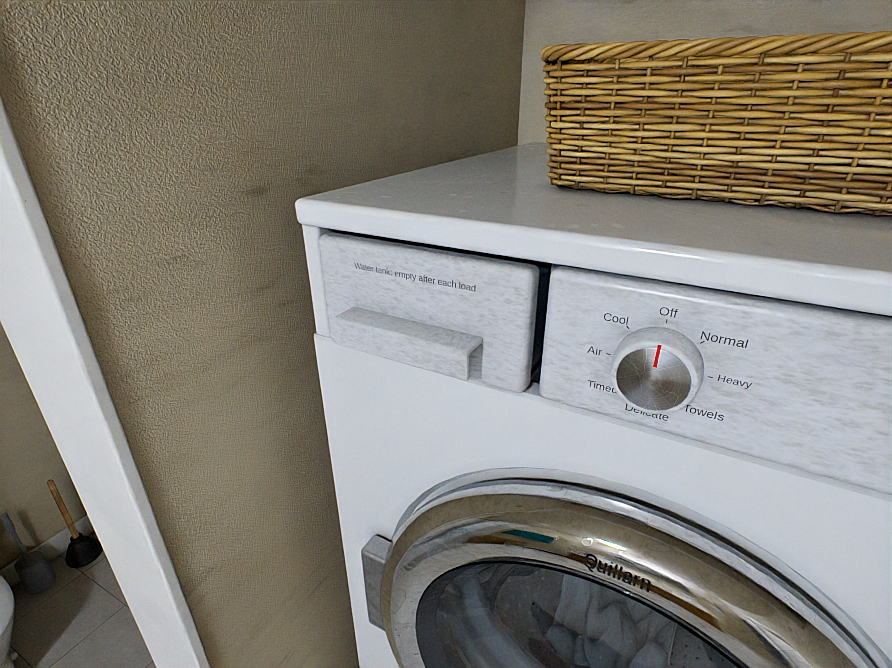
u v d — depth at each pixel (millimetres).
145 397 392
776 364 273
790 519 308
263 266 468
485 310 351
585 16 809
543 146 762
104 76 320
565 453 372
